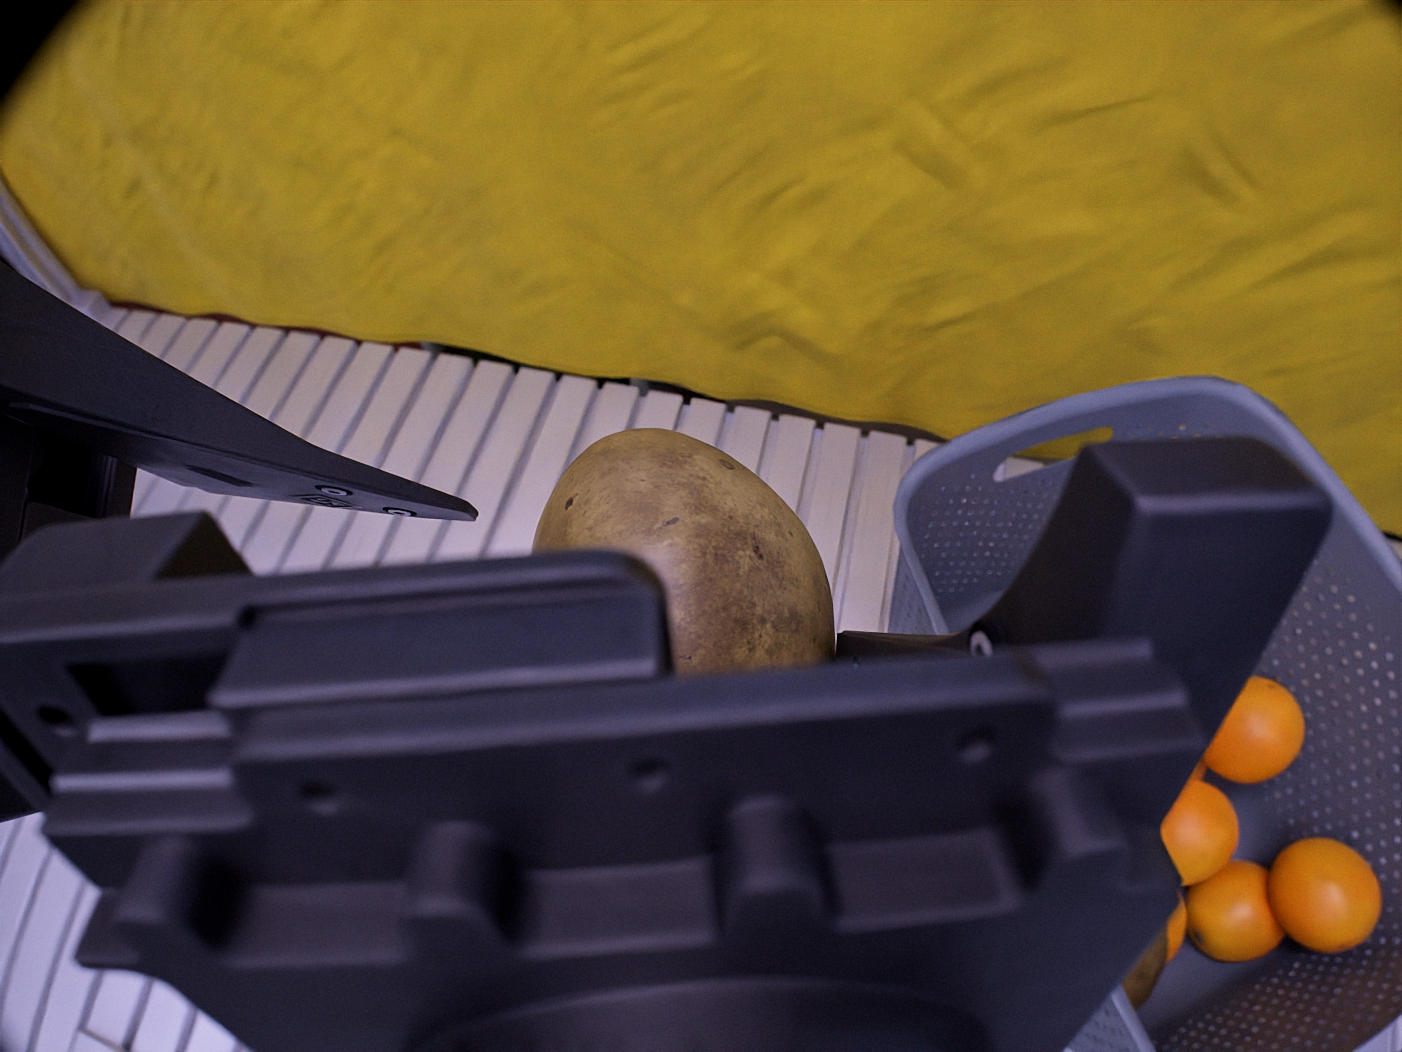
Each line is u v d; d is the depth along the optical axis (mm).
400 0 417
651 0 401
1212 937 452
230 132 522
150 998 456
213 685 56
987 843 52
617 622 50
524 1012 53
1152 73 370
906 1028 54
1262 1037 375
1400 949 379
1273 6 324
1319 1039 344
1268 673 477
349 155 535
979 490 453
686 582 150
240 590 52
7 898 476
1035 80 397
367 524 624
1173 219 446
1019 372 583
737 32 407
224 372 705
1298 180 405
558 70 447
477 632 50
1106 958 57
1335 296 458
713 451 175
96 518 165
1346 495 404
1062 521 71
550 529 165
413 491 170
